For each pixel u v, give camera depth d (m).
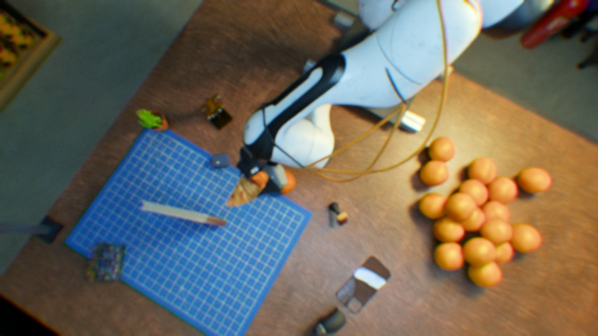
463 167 1.097
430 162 1.039
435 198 1.000
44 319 0.992
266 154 0.624
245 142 0.641
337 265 1.031
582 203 1.077
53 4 2.117
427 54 0.452
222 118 1.116
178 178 1.079
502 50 2.080
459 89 1.153
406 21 0.451
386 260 1.035
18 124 1.954
